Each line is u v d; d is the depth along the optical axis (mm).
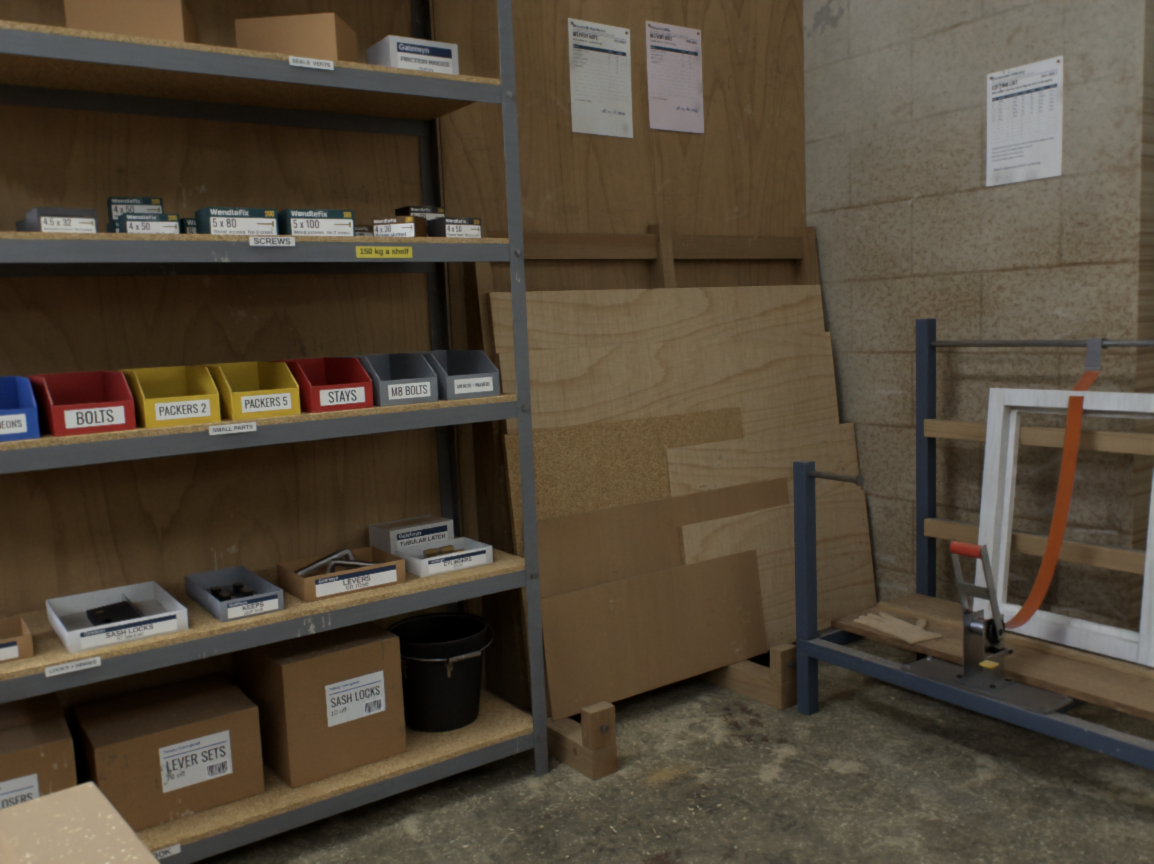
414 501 2482
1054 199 2551
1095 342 2349
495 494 2496
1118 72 2392
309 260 1881
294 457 2296
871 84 2971
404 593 2046
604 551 2547
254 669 2110
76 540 2043
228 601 1869
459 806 2147
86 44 1638
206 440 1794
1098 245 2472
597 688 2482
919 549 2809
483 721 2299
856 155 3041
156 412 1767
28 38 1590
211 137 2140
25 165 1943
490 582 2164
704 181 2962
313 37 1923
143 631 1784
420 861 1934
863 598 3079
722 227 3017
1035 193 2591
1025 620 2241
